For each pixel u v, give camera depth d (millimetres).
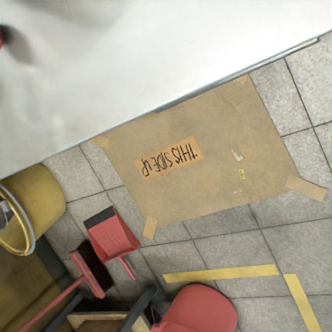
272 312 1468
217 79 225
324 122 1050
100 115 281
